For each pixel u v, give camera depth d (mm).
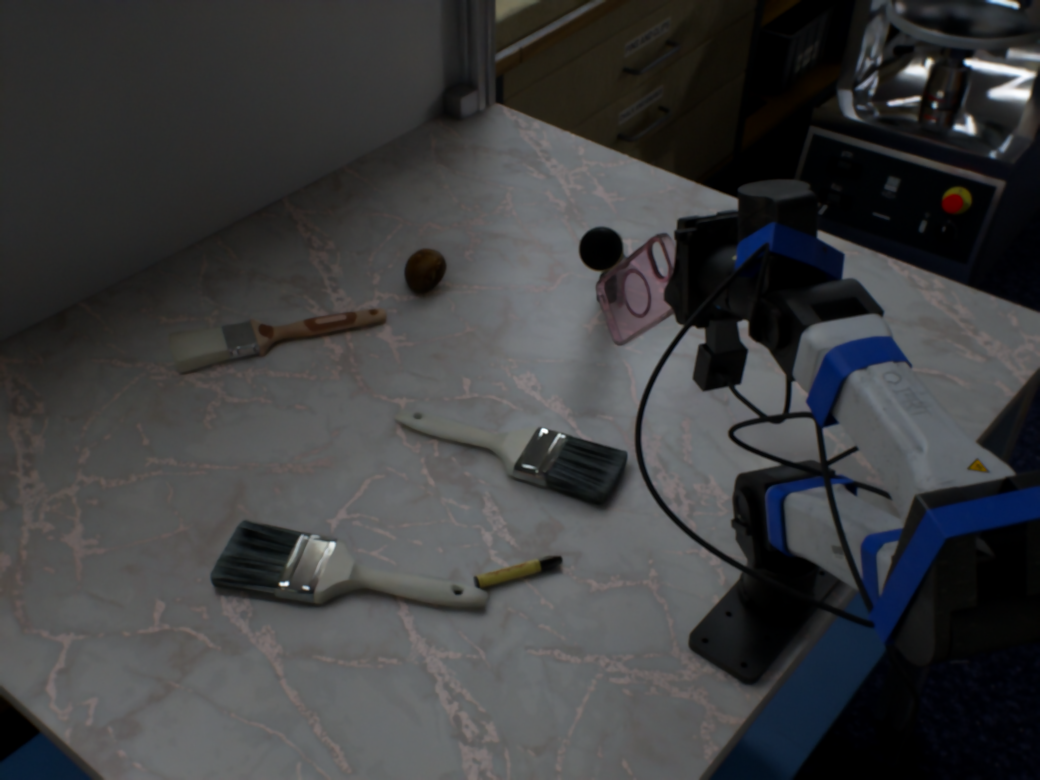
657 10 2536
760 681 1074
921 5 2705
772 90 3385
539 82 2295
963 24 2629
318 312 1483
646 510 1231
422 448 1298
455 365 1407
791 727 1703
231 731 1033
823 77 3461
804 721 1711
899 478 836
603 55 2437
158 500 1238
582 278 1543
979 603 801
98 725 1039
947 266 2783
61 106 1361
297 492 1247
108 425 1323
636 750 1020
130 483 1256
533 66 2259
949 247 2763
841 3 3500
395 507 1231
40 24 1304
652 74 2628
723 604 1126
